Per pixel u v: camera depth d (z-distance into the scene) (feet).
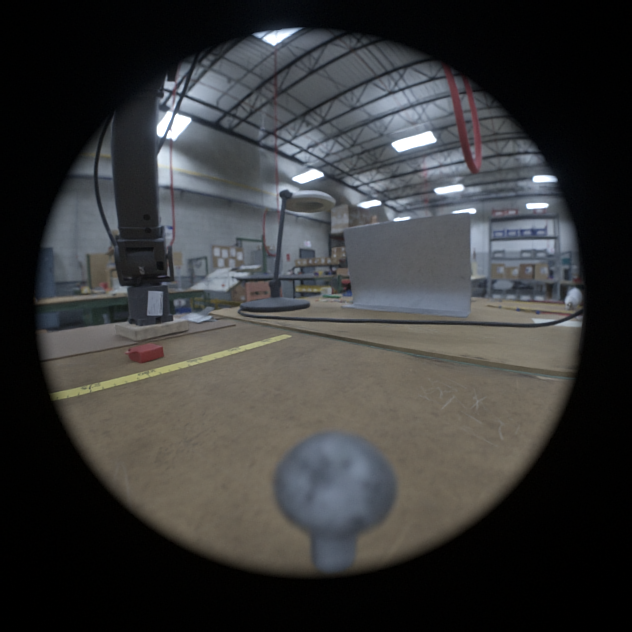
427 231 1.665
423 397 0.552
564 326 1.122
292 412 0.511
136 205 0.912
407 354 0.865
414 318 1.540
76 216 15.432
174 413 0.500
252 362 0.819
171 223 21.320
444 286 1.720
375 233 1.919
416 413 0.487
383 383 0.637
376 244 1.946
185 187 21.958
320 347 0.972
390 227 1.825
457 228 1.533
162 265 1.242
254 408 0.529
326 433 0.207
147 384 0.640
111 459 0.338
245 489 0.310
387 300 2.058
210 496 0.294
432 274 1.747
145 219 0.960
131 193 0.876
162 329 1.145
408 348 0.929
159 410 0.509
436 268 1.713
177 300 20.674
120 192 0.855
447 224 1.565
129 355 0.835
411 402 0.533
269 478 0.331
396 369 0.728
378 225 1.880
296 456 0.186
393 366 0.753
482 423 0.429
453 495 0.278
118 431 0.419
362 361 0.805
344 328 1.304
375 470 0.170
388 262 1.935
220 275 16.383
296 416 0.496
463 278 1.616
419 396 0.558
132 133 0.751
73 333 1.212
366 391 0.596
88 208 16.138
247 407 0.533
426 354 0.884
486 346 0.901
